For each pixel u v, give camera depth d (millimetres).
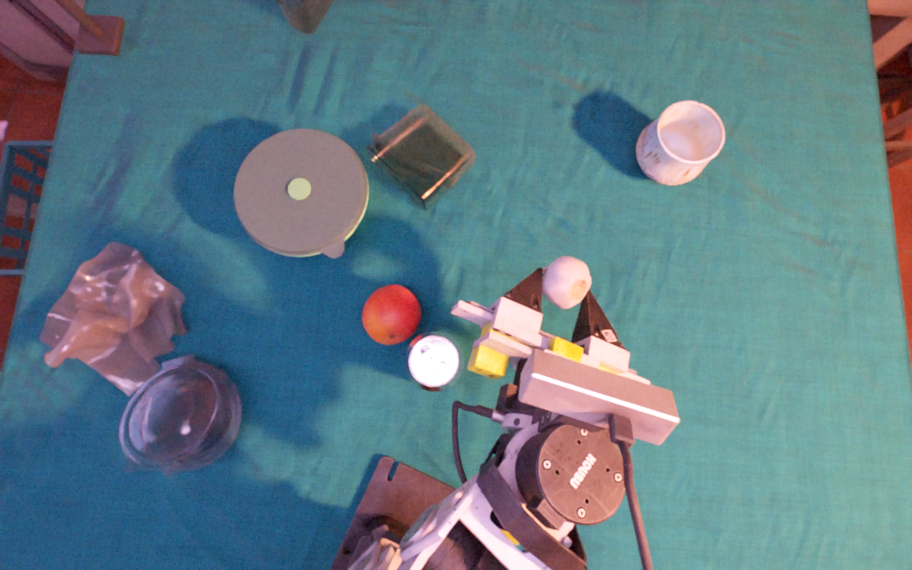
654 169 613
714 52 705
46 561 576
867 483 594
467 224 655
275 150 582
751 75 698
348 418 607
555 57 703
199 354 622
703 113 595
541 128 682
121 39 704
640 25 713
